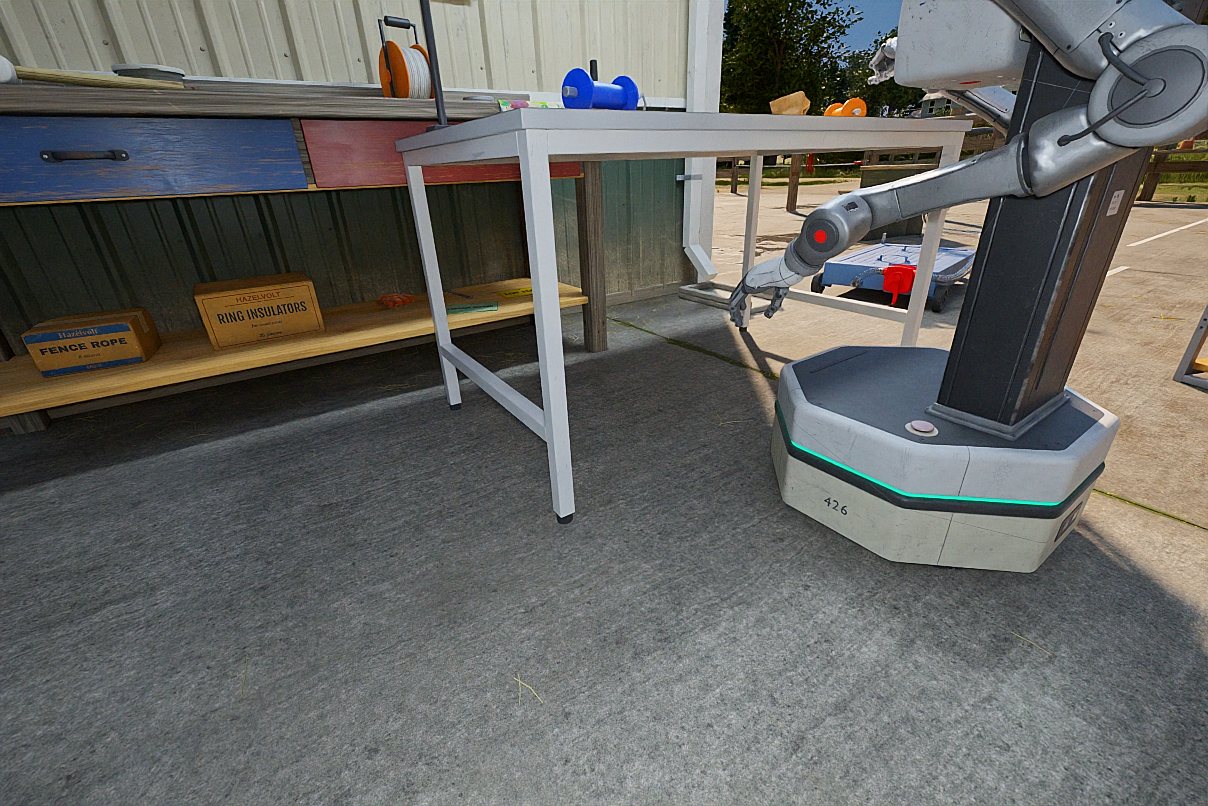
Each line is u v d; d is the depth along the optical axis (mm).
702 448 1330
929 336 2087
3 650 824
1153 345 1899
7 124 1027
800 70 36130
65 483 1286
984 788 595
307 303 1598
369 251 2024
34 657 810
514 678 744
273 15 1645
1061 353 826
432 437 1440
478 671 758
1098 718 663
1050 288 724
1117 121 516
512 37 2059
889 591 869
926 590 869
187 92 1131
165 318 1743
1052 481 775
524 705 707
